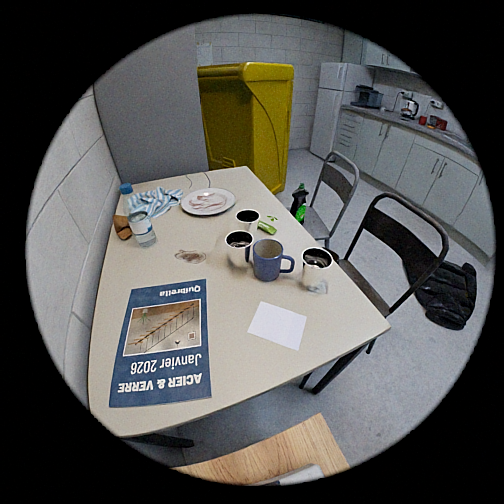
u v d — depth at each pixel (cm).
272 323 48.2
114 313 48.9
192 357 41.8
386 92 255.7
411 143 200.9
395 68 201.7
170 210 84.4
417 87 210.4
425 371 102.3
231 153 209.7
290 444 32.4
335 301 53.1
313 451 31.4
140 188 99.9
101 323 46.6
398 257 171.7
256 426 87.1
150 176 112.0
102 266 64.4
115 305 50.6
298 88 316.5
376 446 77.2
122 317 48.2
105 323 46.7
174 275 58.7
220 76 154.2
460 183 165.0
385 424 84.7
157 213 82.5
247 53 258.9
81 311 45.9
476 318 123.9
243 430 85.7
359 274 98.1
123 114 87.8
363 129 254.1
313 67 300.8
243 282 57.3
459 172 162.8
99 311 49.0
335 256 83.1
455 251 178.8
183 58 82.4
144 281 56.8
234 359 42.2
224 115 187.5
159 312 49.4
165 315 48.8
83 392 35.0
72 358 36.4
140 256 64.2
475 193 153.0
